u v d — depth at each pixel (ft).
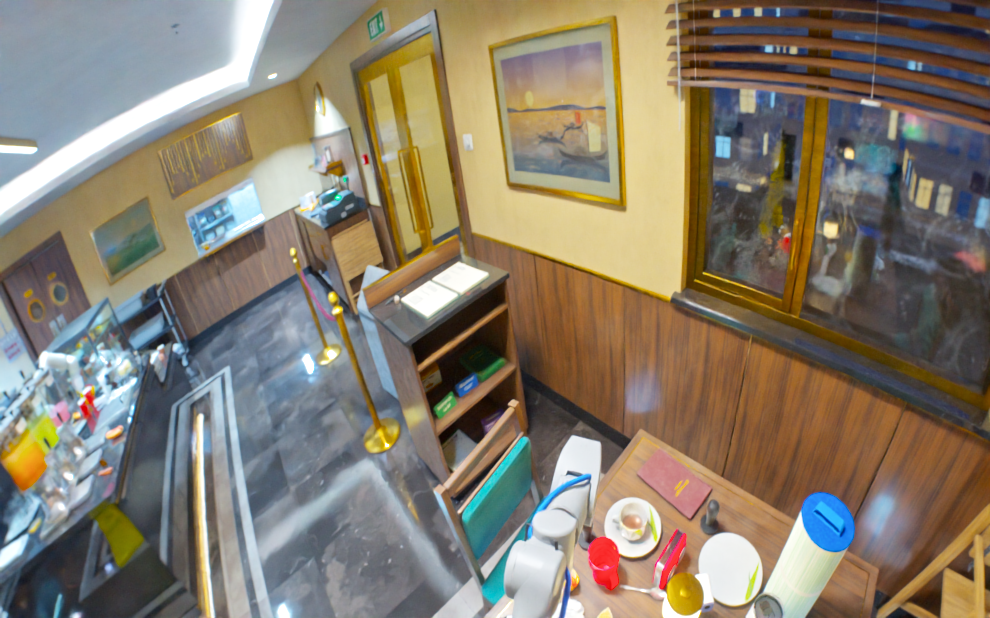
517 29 5.511
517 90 6.000
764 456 4.905
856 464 3.768
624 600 3.020
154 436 6.523
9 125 3.864
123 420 5.508
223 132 13.925
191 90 10.768
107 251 11.318
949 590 2.511
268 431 9.563
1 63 2.462
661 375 5.982
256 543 6.803
